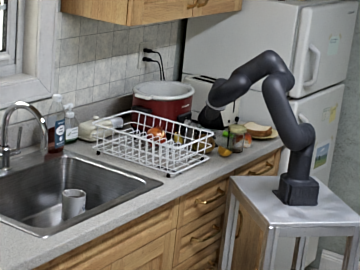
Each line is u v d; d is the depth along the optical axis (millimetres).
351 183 3998
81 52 3040
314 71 3315
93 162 2793
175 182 2692
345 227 2667
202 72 3583
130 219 2433
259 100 3452
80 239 2229
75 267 2315
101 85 3203
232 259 3278
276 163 3414
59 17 2881
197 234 2932
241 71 2781
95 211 2381
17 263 2021
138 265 2612
